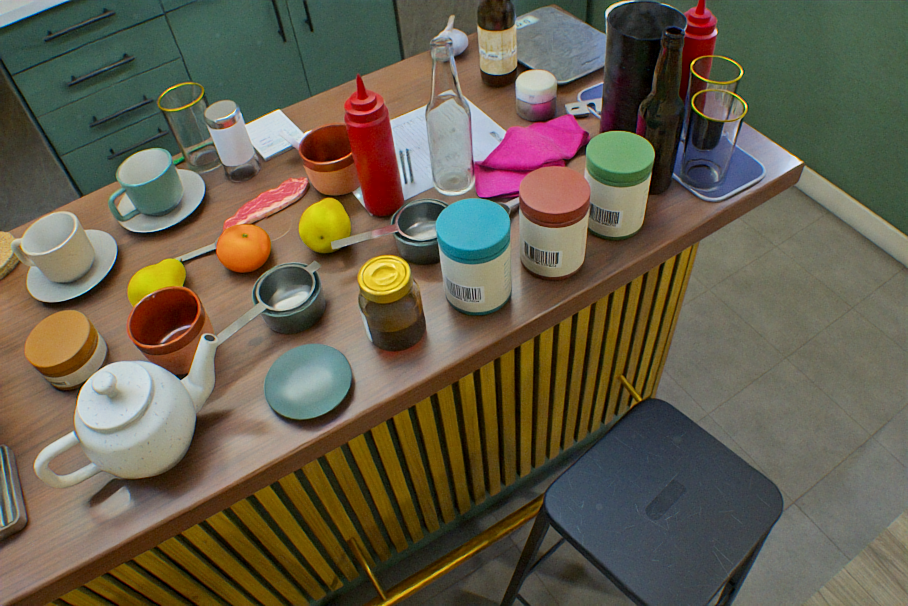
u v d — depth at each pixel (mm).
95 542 655
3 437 745
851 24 1755
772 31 2005
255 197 980
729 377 1761
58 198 1965
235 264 855
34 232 870
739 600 1395
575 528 889
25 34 1657
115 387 642
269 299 843
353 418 732
